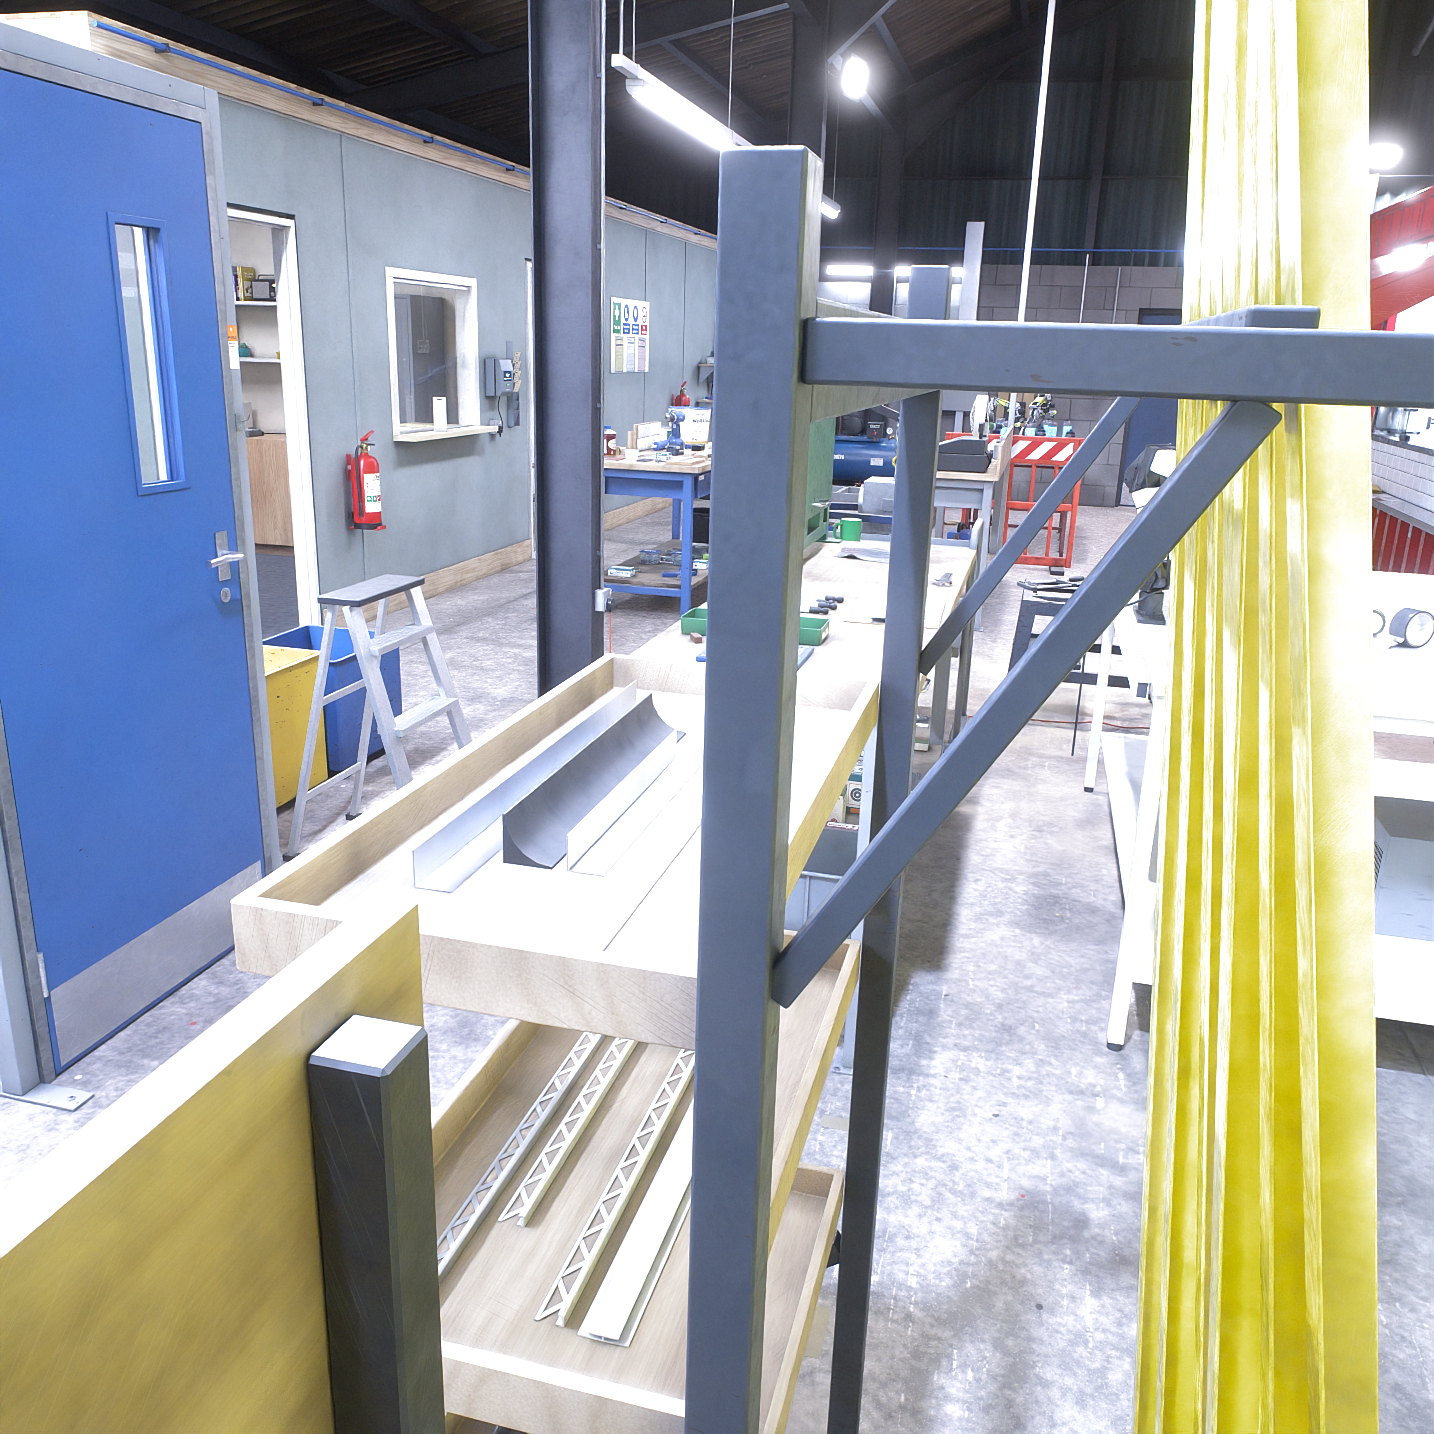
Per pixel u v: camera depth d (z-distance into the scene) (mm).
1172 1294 1217
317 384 6144
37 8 7328
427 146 6899
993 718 581
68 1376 307
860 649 2711
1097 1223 2258
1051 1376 1916
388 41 8893
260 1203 382
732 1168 679
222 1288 367
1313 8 573
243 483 3005
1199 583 1025
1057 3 12199
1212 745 947
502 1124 1141
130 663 2680
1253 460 776
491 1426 1198
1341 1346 759
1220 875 1010
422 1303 435
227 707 3023
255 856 3200
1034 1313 2041
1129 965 2754
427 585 7439
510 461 8445
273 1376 400
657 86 6050
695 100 12140
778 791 612
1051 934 3383
